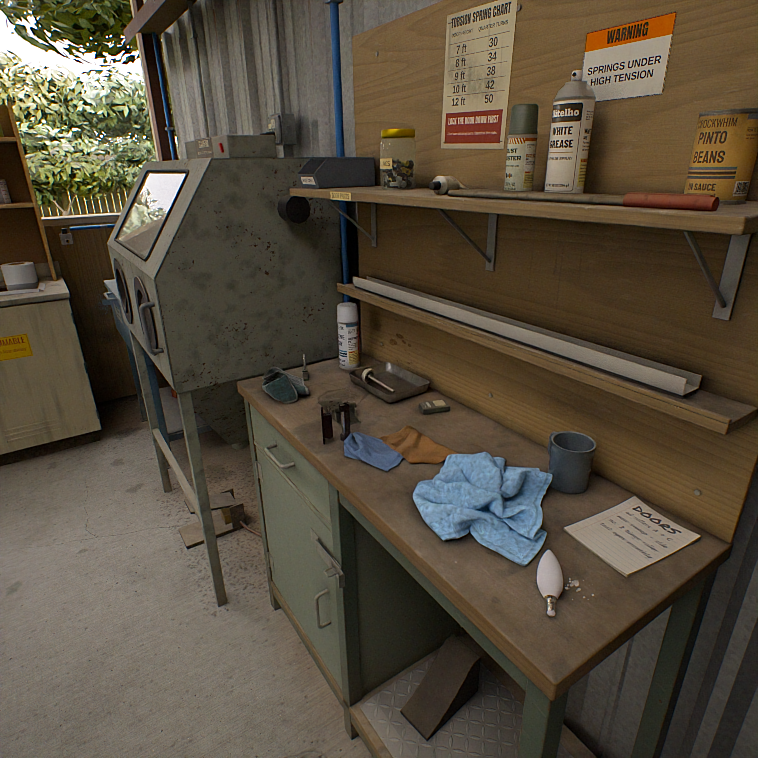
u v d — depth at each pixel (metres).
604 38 0.833
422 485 0.962
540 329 1.056
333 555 1.212
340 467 1.088
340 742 1.421
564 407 1.074
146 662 1.663
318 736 1.437
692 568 0.801
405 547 0.875
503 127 1.041
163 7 2.482
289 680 1.595
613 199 0.686
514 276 1.107
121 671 1.635
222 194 1.418
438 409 1.313
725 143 0.645
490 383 1.248
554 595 0.732
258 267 1.540
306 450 1.169
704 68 0.727
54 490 2.567
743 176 0.655
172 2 2.410
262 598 1.899
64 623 1.812
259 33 2.000
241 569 2.038
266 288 1.575
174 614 1.839
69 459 2.839
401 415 1.306
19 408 2.685
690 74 0.743
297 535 1.425
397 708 1.354
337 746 1.411
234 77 2.307
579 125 0.826
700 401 0.791
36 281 2.881
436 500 0.936
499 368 1.210
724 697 0.965
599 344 0.970
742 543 0.903
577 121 0.824
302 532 1.381
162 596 1.918
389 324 1.566
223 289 1.503
